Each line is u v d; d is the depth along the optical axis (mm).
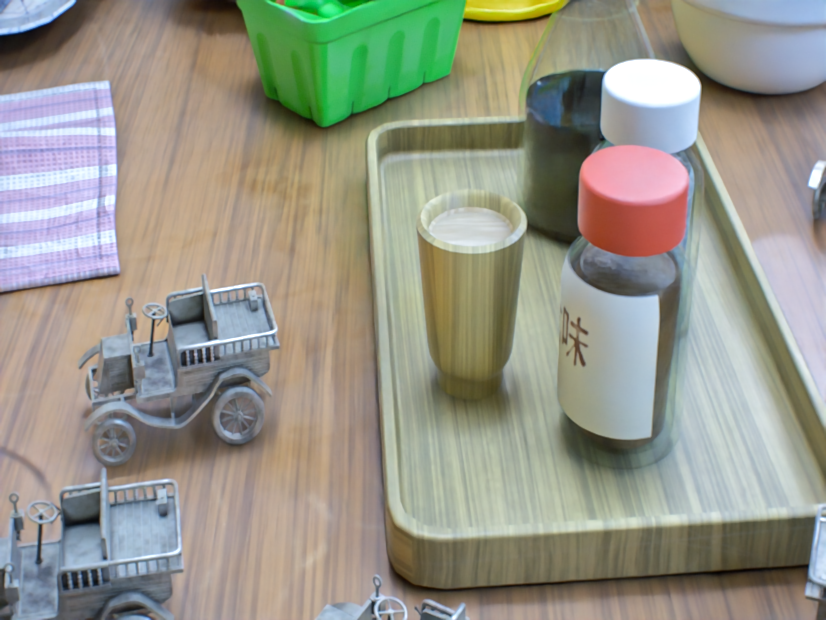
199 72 760
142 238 622
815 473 478
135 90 744
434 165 659
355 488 487
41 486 490
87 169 665
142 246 617
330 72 685
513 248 490
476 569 441
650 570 445
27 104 724
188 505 481
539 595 444
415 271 586
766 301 539
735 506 467
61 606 406
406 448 494
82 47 790
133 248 616
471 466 486
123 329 566
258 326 509
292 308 576
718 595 443
